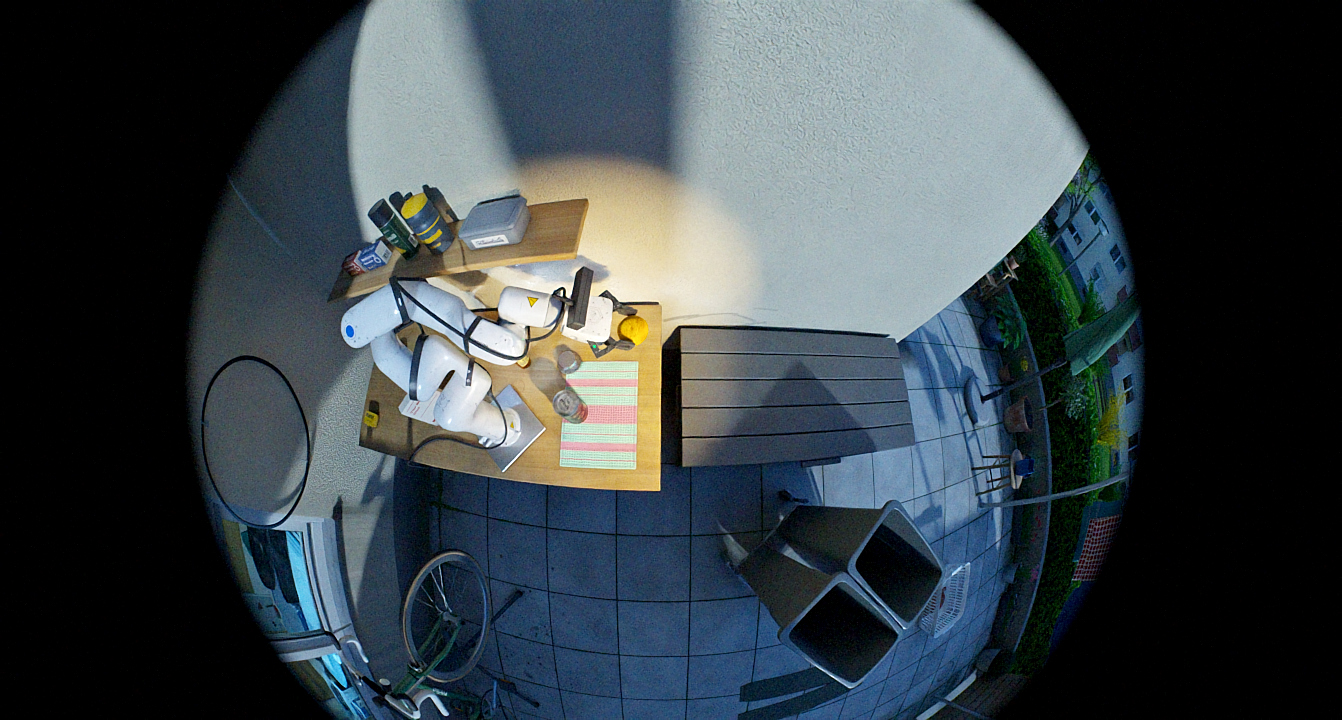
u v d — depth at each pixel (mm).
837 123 372
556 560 1368
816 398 1068
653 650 1183
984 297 2055
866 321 1097
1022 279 1480
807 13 171
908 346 1841
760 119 402
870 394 1073
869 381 1093
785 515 1467
